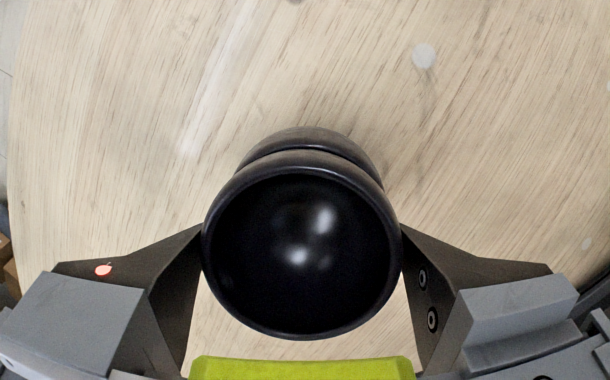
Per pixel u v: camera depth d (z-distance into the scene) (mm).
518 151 193
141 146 202
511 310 66
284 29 172
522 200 207
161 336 78
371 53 176
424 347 92
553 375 55
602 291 213
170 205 218
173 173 208
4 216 1084
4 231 1122
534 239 220
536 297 68
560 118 182
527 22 160
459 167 200
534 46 166
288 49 177
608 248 224
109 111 193
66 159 207
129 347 60
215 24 172
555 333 66
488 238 220
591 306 220
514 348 65
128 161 206
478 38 168
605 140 185
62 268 77
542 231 217
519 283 74
